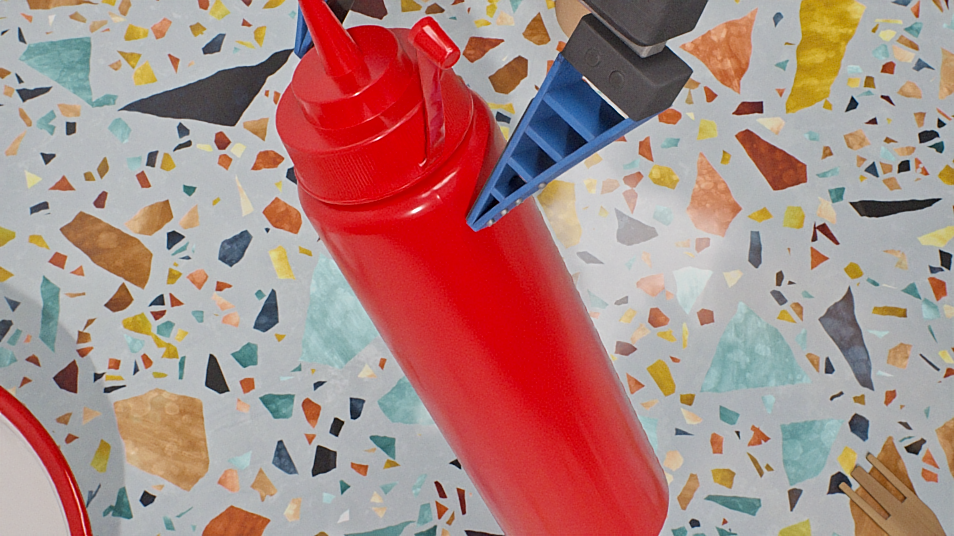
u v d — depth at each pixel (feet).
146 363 2.374
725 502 2.348
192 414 2.349
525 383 1.604
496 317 1.535
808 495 2.360
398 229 1.431
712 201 2.534
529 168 1.372
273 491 2.312
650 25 1.219
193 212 2.472
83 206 2.464
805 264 2.502
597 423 1.703
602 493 1.756
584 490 1.738
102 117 2.524
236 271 2.439
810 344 2.451
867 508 2.351
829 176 2.563
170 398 2.356
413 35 1.154
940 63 2.654
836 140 2.589
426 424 2.364
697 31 2.651
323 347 2.401
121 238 2.448
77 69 2.553
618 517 1.793
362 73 1.402
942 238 2.533
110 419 2.339
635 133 2.572
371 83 1.387
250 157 2.513
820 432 2.398
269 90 2.561
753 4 2.677
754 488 2.359
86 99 2.534
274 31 2.602
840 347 2.452
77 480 2.302
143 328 2.395
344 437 2.349
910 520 2.349
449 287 1.491
